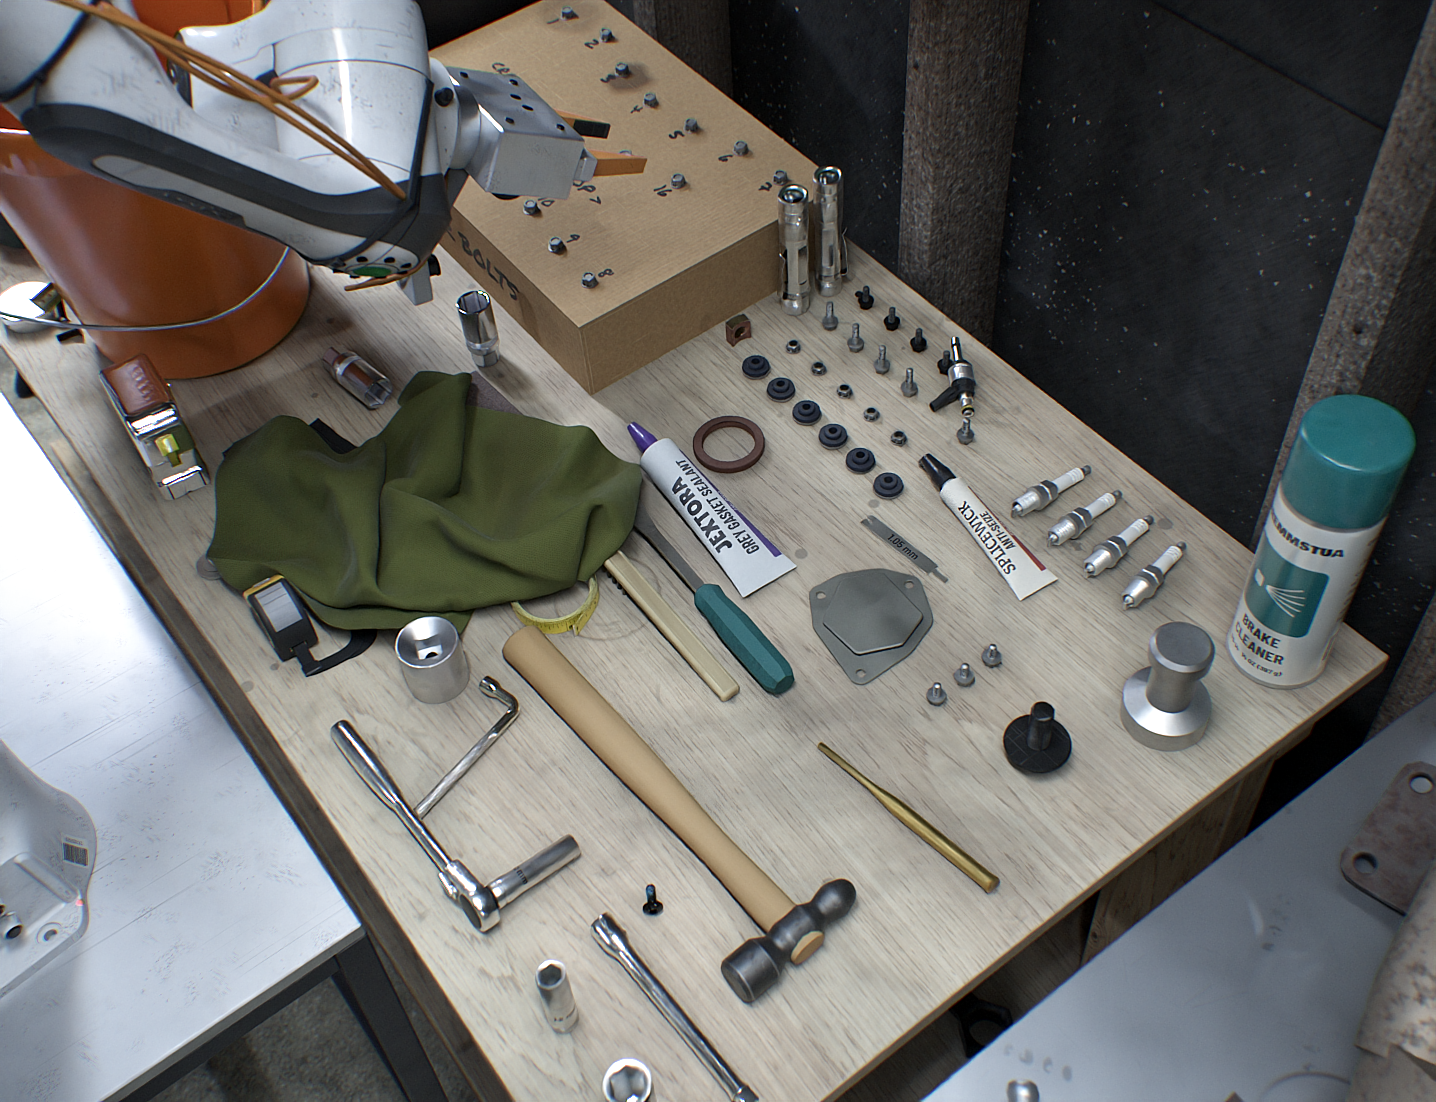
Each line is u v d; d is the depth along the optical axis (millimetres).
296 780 1795
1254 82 1114
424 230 979
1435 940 827
